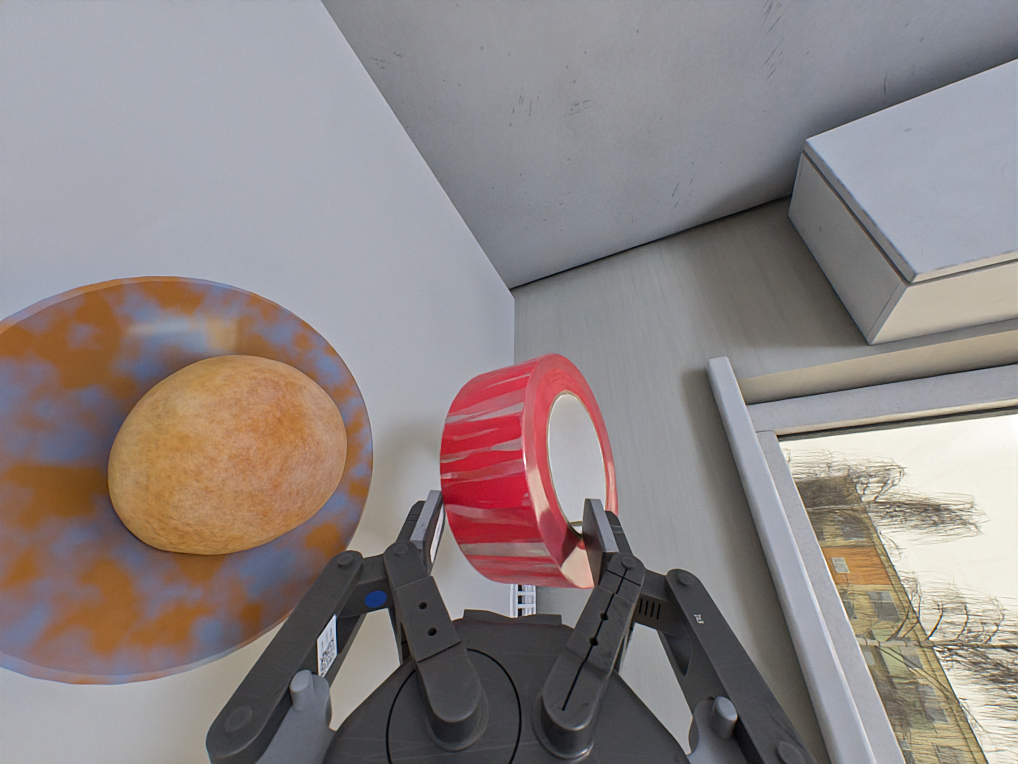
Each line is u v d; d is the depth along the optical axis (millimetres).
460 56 489
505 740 81
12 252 132
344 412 237
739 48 476
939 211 402
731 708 88
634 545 499
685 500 498
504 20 457
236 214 213
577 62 492
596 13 450
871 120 497
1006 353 473
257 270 217
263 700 86
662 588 128
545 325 769
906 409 514
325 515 212
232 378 144
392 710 86
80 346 134
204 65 214
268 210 233
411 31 468
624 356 649
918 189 424
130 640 128
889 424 537
